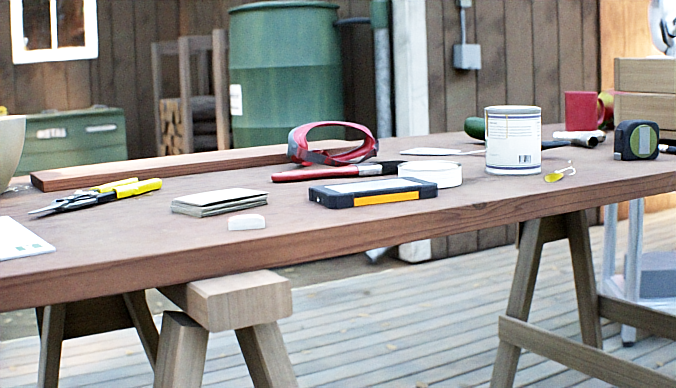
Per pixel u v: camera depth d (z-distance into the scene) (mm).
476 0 3506
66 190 1109
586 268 2046
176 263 701
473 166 1196
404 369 2304
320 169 1119
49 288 640
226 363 2398
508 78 3677
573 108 1716
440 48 3434
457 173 1001
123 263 674
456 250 3654
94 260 667
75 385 2216
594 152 1338
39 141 5191
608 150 1364
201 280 716
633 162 1191
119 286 675
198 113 4920
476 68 3564
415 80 3364
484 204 889
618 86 1488
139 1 5878
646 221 4225
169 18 6033
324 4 3401
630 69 1455
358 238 803
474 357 2369
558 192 954
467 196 927
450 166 1011
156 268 691
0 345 2556
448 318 2761
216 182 1124
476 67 3439
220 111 4231
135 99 5991
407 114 3384
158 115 5344
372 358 2405
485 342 2495
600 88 4034
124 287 677
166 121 5305
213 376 2294
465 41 3504
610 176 1049
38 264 657
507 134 1073
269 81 3380
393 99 3498
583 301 2107
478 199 904
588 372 1696
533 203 932
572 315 2707
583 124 1711
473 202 886
